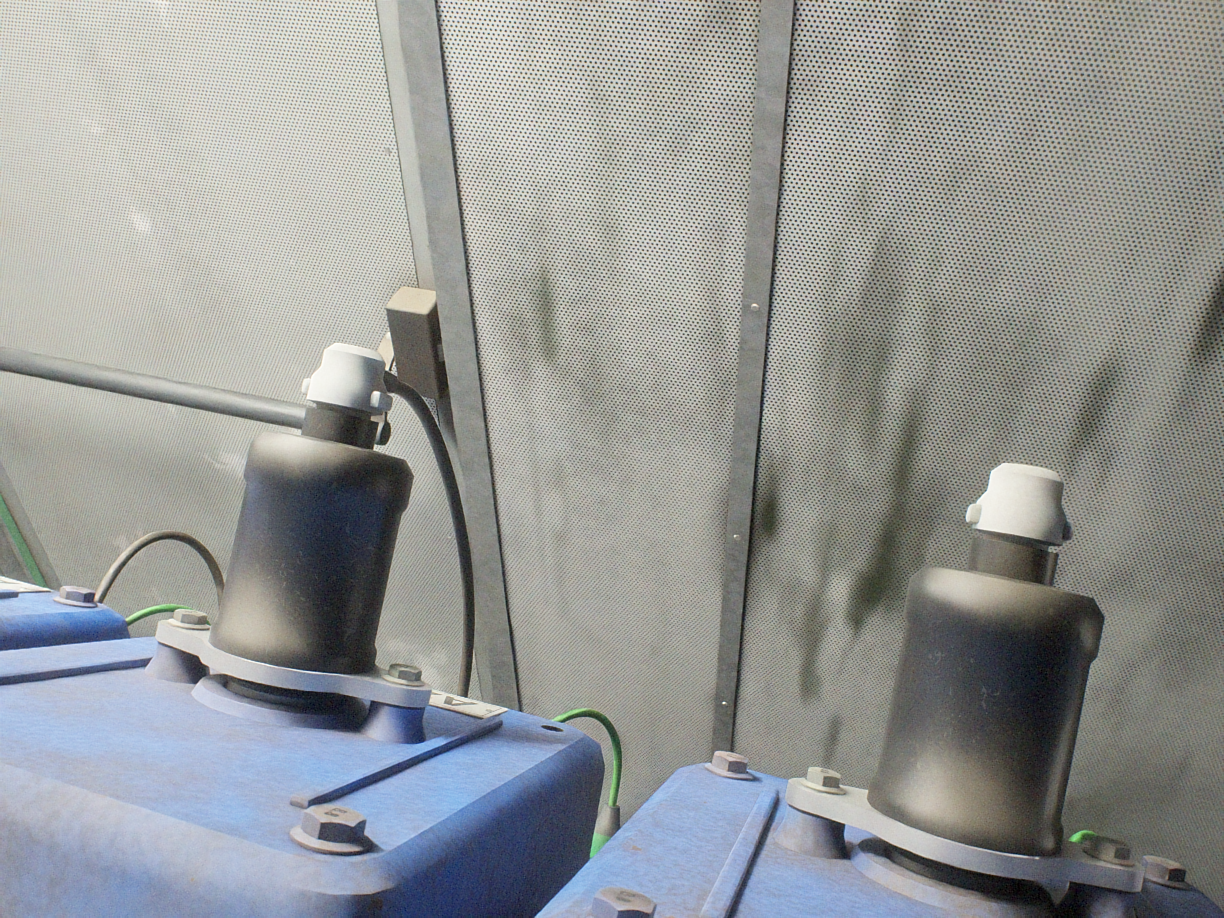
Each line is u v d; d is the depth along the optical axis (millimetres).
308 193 1305
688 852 317
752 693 1553
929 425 1178
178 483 1745
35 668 359
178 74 1252
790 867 322
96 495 1836
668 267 1153
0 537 1961
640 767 1755
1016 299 1056
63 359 1494
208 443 1658
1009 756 315
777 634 1459
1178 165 932
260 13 1172
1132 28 877
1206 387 1053
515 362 1299
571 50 1034
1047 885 358
